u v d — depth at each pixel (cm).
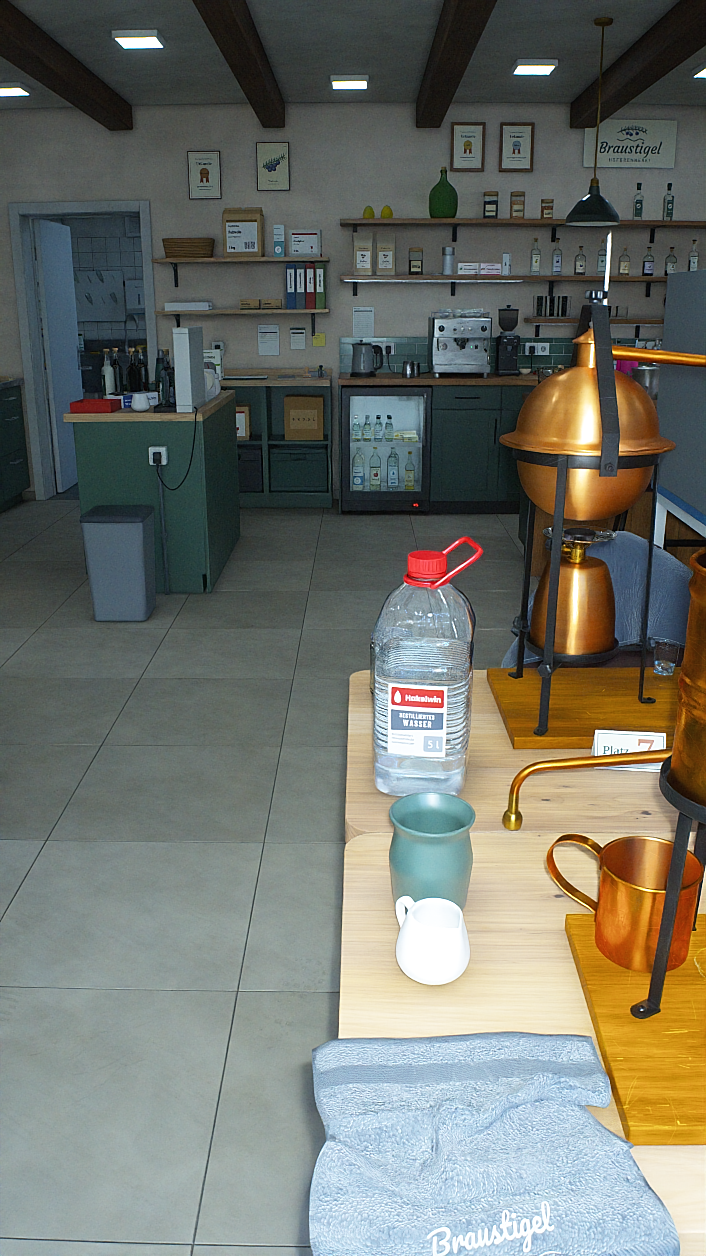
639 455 134.2
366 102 628.0
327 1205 69.9
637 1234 67.2
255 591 486.4
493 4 366.2
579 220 457.3
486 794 131.1
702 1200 70.2
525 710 153.2
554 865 100.2
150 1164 160.5
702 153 634.8
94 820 270.9
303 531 613.4
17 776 296.0
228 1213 151.4
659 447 134.1
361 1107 78.8
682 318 304.4
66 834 263.6
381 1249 67.5
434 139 635.0
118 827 267.3
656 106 626.0
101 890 238.2
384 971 96.2
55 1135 166.0
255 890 238.7
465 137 633.4
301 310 648.8
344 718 337.5
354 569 525.8
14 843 258.9
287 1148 163.9
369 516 655.8
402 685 124.2
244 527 625.0
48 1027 191.9
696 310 290.5
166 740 320.9
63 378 742.9
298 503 683.5
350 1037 86.7
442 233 654.2
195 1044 187.8
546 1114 78.0
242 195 647.9
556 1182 71.0
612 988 90.4
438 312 627.5
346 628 430.7
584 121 606.3
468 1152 73.7
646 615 151.2
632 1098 77.5
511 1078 81.8
